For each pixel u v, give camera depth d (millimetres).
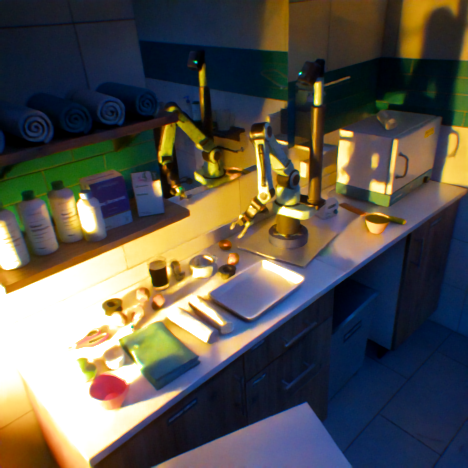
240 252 1888
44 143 1121
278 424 1195
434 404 2262
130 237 1363
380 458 2026
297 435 1164
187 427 1360
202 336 1386
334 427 2167
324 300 1710
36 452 1685
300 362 1736
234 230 2026
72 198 1287
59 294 1529
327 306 1743
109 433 1150
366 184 2189
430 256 2354
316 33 1997
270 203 2144
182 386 1266
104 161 1483
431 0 2143
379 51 2379
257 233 2005
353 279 2450
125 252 1659
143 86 1494
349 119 2396
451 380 2388
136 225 1411
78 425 1178
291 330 1609
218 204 1915
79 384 1291
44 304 1503
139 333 1434
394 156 2034
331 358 2118
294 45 1925
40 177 1357
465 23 2077
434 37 2187
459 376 2410
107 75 1399
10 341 1454
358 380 2407
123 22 1383
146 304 1606
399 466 1993
